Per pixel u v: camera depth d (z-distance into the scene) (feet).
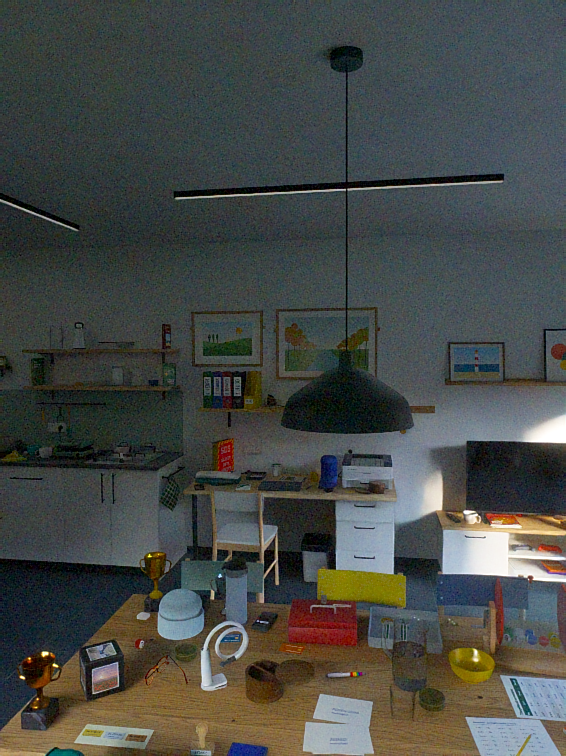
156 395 16.187
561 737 5.033
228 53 5.595
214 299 15.770
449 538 13.739
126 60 5.719
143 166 9.055
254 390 15.698
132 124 7.354
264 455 15.792
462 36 5.315
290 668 5.683
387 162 8.934
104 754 4.858
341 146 8.209
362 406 5.216
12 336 16.854
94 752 4.883
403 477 15.194
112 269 16.214
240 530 13.757
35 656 5.376
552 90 6.451
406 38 5.343
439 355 14.857
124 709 5.462
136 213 12.207
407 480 15.181
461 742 4.978
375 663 6.229
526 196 11.018
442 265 14.714
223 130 7.577
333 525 15.584
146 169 9.208
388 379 15.110
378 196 10.950
